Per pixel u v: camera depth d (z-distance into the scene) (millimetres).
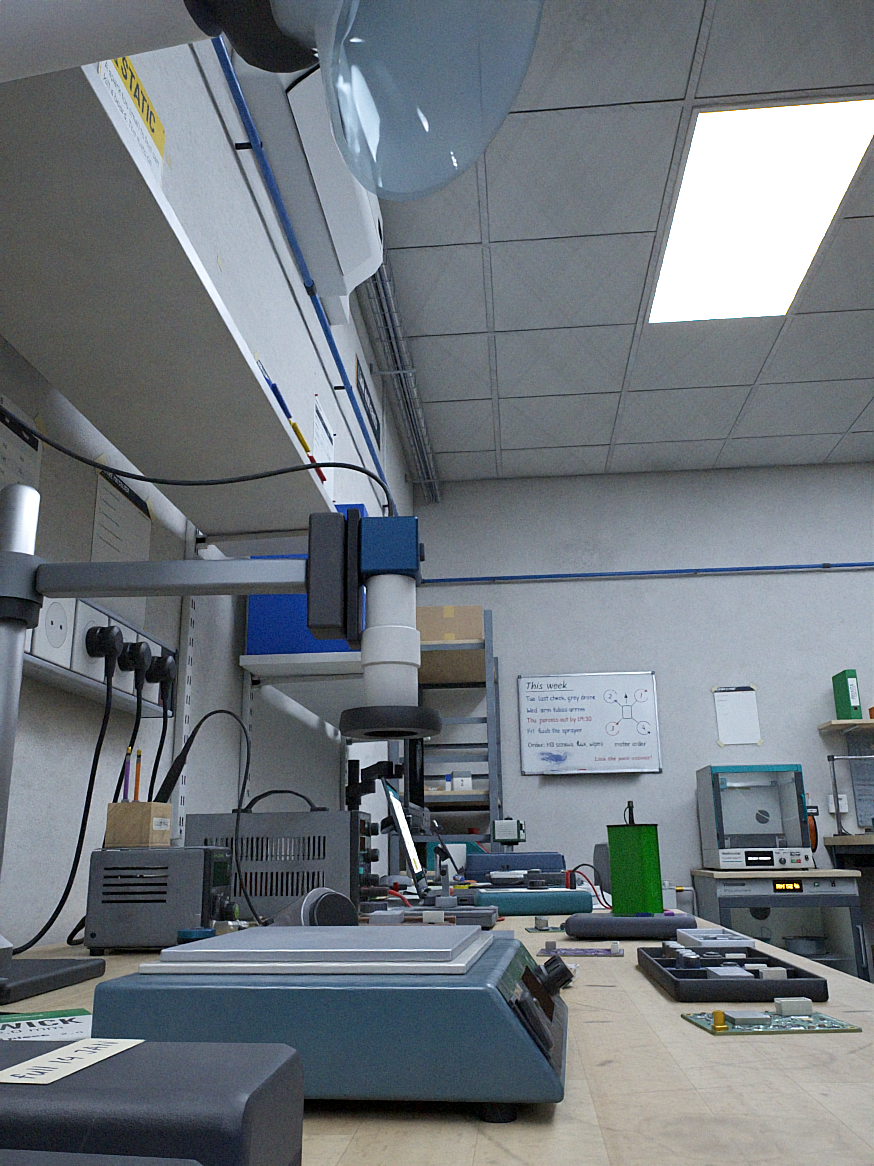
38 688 1103
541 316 3809
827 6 2427
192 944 423
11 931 1025
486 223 3236
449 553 5373
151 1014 365
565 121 2793
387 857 3887
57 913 1033
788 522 5249
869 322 3892
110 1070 168
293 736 2342
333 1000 357
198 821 1446
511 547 5350
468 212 3183
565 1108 365
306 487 1426
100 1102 153
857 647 5037
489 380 4323
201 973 391
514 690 5135
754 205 3154
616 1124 343
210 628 1734
